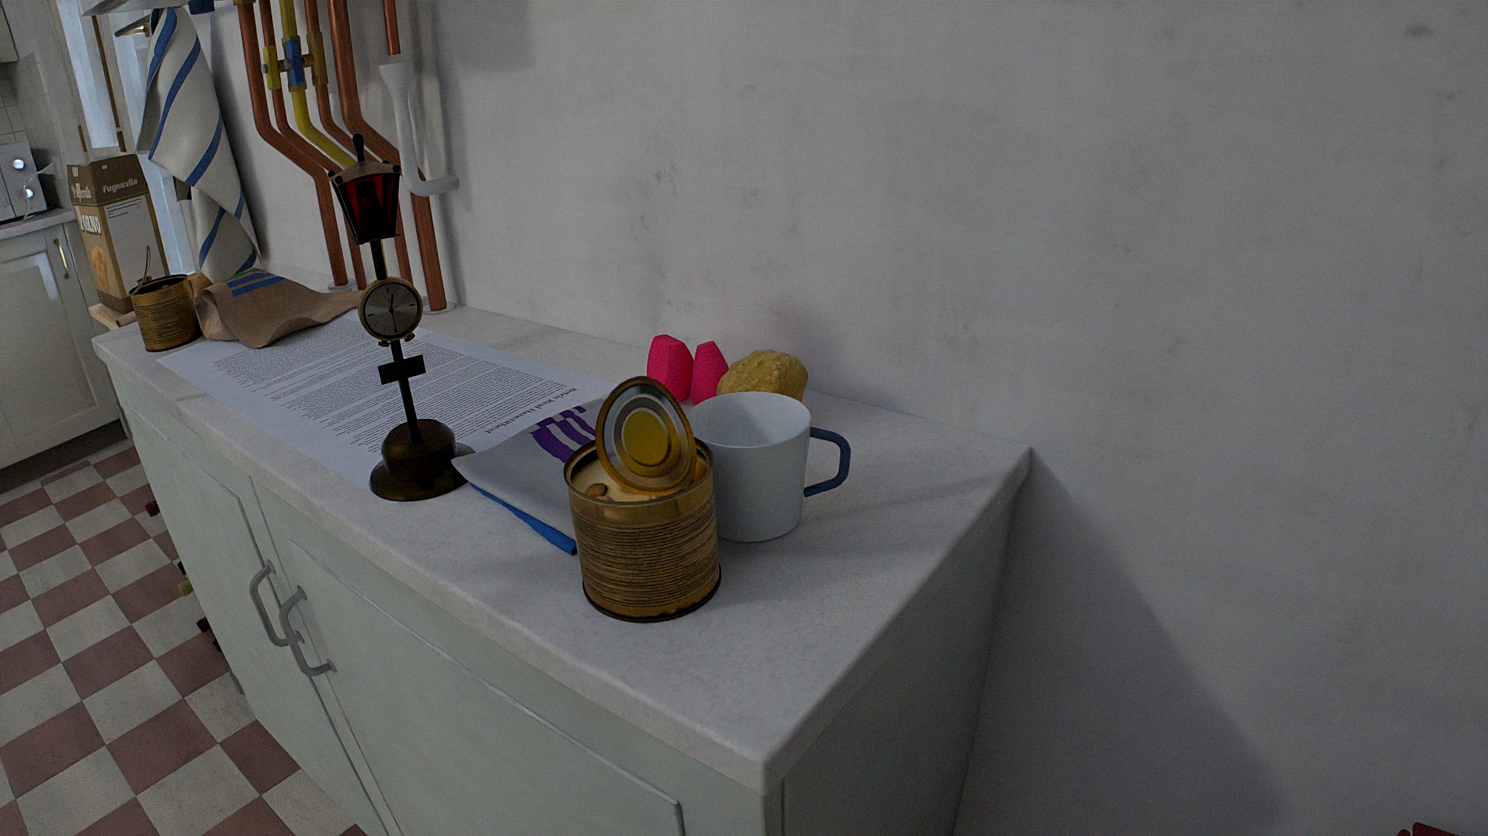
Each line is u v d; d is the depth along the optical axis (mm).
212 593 1094
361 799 1021
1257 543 546
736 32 637
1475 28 350
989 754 788
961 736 736
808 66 613
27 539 2077
